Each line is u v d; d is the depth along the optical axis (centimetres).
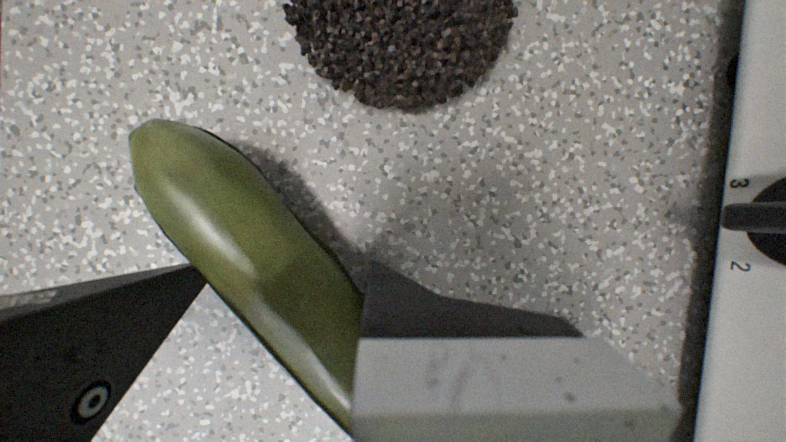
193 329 11.2
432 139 11.1
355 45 10.1
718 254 10.5
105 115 10.7
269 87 10.8
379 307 5.1
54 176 10.8
